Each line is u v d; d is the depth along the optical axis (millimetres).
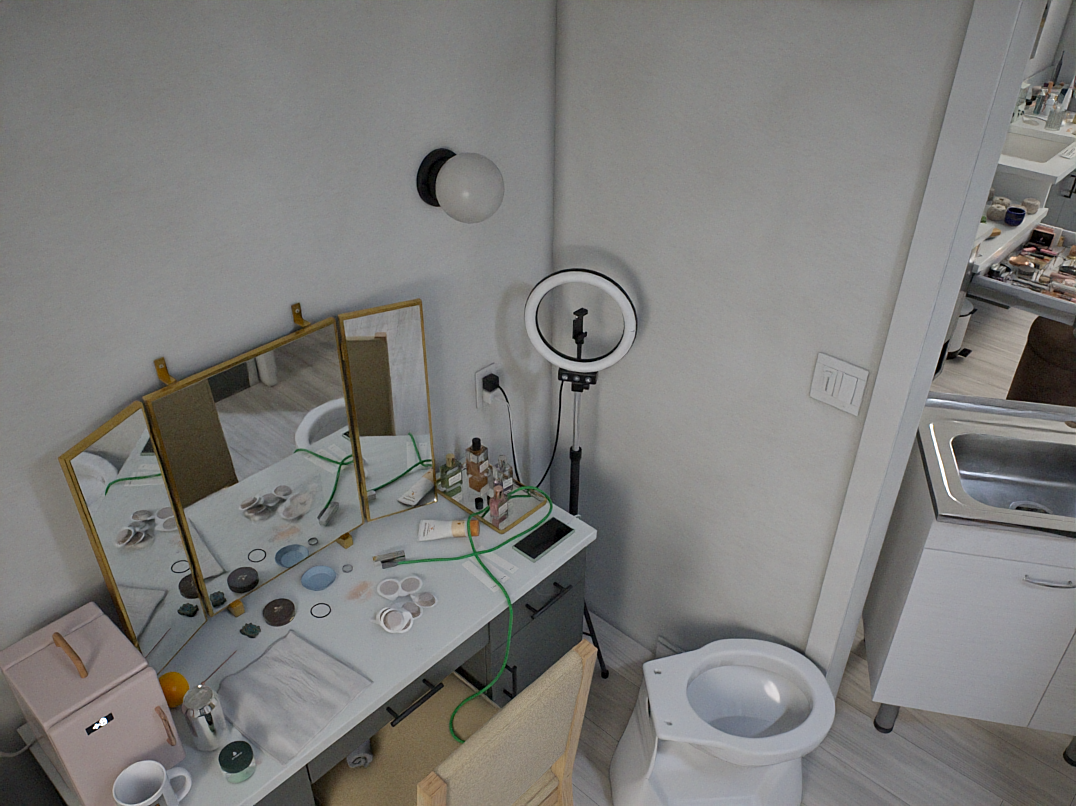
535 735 1667
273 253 1742
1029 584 2126
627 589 2799
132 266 1541
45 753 1662
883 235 1736
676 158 1993
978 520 2034
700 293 2106
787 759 2120
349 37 1679
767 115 1798
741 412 2173
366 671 1846
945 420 2361
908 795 2441
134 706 1519
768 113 1795
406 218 1960
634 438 2480
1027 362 3769
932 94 1566
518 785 1758
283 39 1582
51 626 1598
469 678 2232
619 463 2570
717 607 2538
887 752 2552
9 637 1646
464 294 2197
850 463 2014
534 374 2549
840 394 1944
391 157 1864
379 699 1796
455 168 1859
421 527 2194
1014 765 2518
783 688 2373
